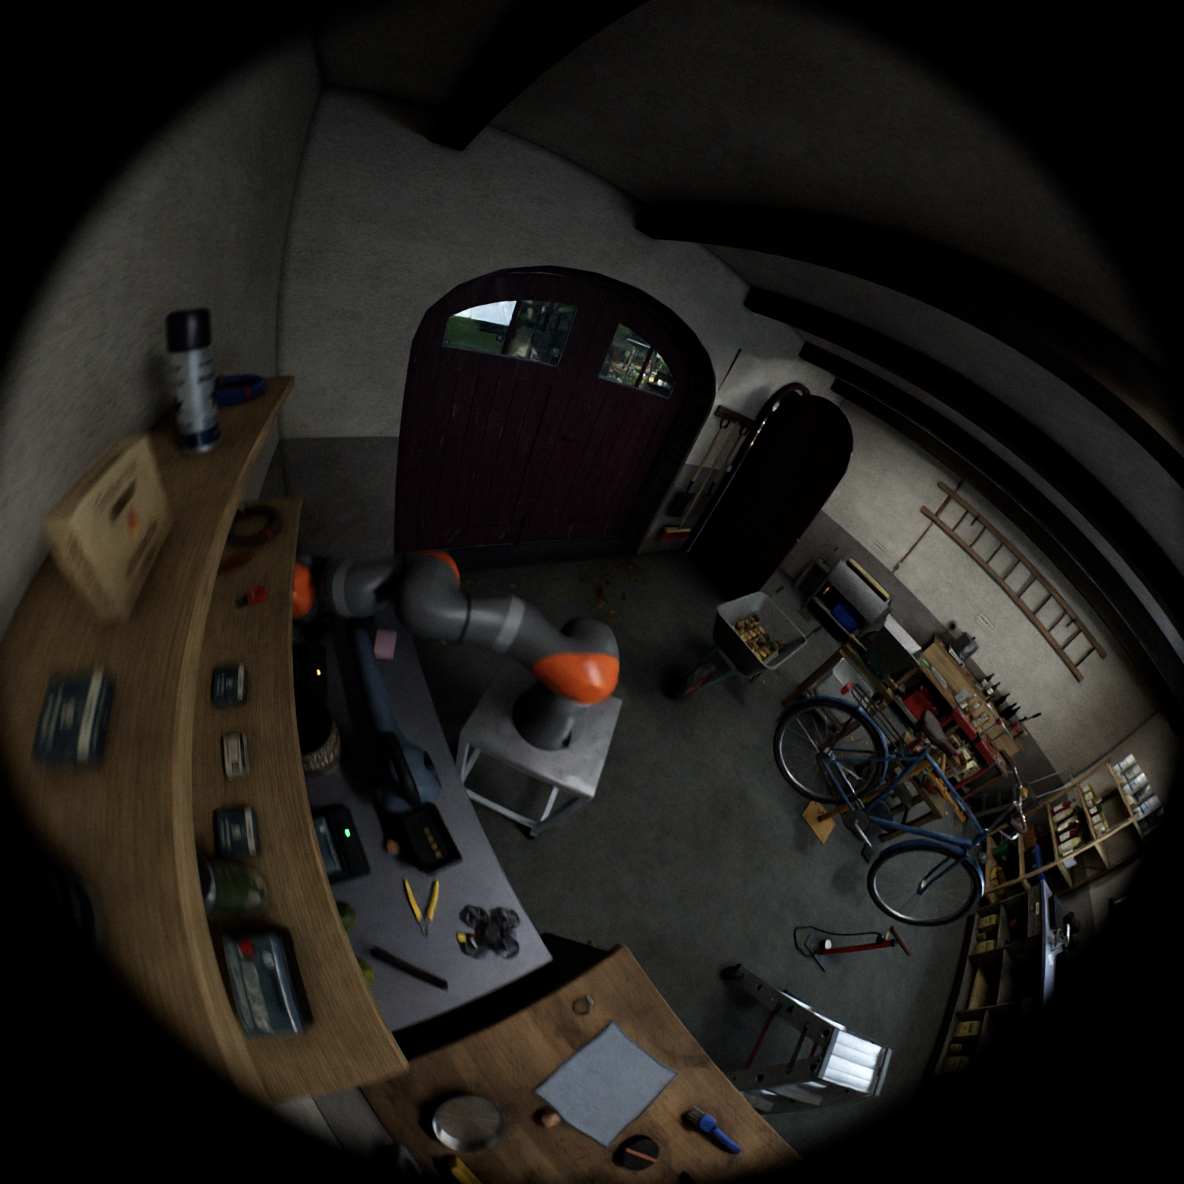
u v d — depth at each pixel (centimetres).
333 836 53.6
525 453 256.2
